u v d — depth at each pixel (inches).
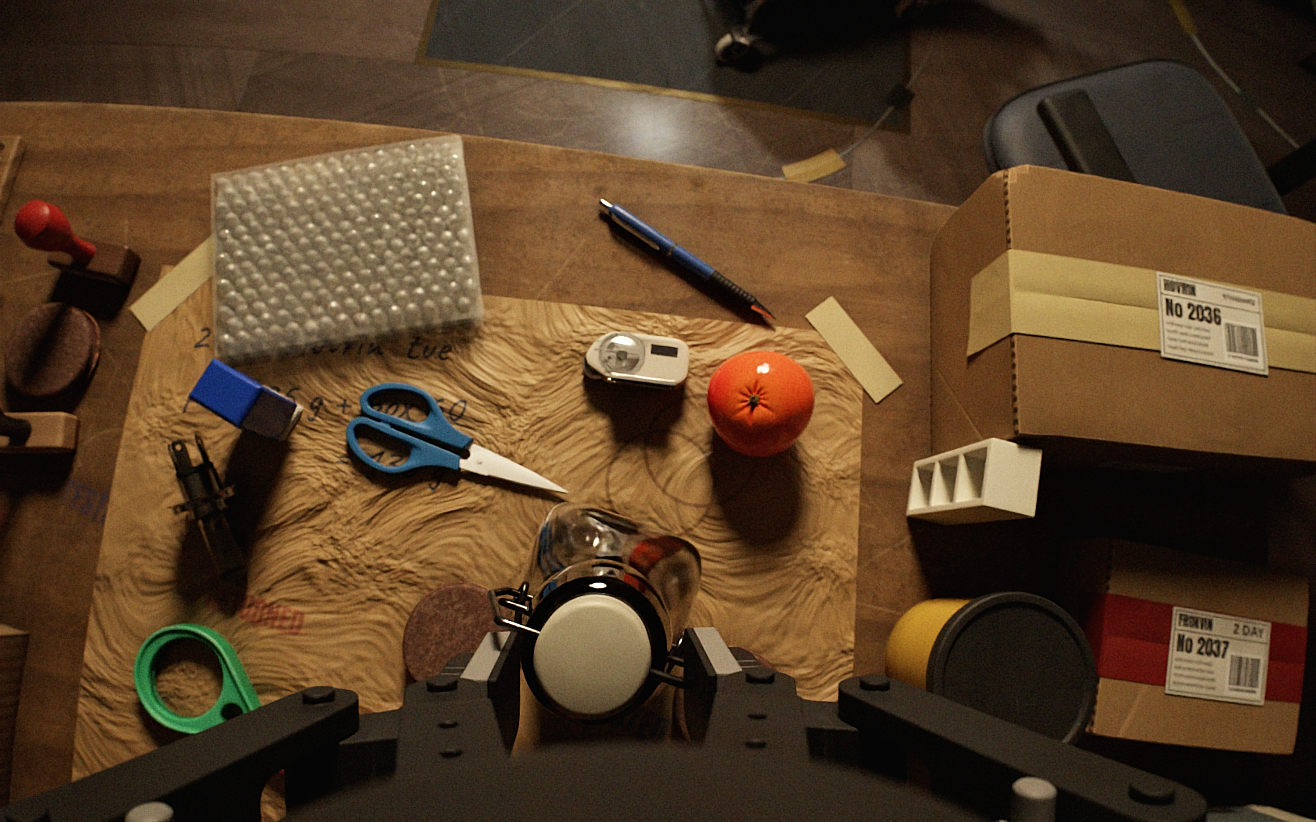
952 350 17.24
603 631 5.17
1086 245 15.04
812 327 18.49
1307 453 14.58
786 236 18.95
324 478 16.62
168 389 16.68
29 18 54.55
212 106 54.16
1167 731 14.88
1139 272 15.02
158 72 54.40
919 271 19.09
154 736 15.05
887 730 4.08
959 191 58.29
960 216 17.38
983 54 61.52
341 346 17.26
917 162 58.48
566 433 17.34
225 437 16.59
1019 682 13.84
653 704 16.25
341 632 15.96
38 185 17.43
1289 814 14.49
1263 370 14.84
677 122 57.25
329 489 16.58
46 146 17.68
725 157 56.98
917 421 18.22
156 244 17.41
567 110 56.62
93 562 15.71
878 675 4.59
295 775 3.92
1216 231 15.49
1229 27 65.88
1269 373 14.88
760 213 19.02
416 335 17.49
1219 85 63.91
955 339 17.13
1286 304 15.28
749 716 3.57
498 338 17.68
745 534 17.23
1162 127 39.39
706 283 18.48
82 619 15.42
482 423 17.22
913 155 58.59
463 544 16.60
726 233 18.82
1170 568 15.66
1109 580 15.51
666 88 57.77
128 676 15.26
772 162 57.27
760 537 17.25
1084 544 16.70
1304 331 15.19
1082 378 14.39
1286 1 68.10
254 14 56.18
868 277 18.92
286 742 3.58
